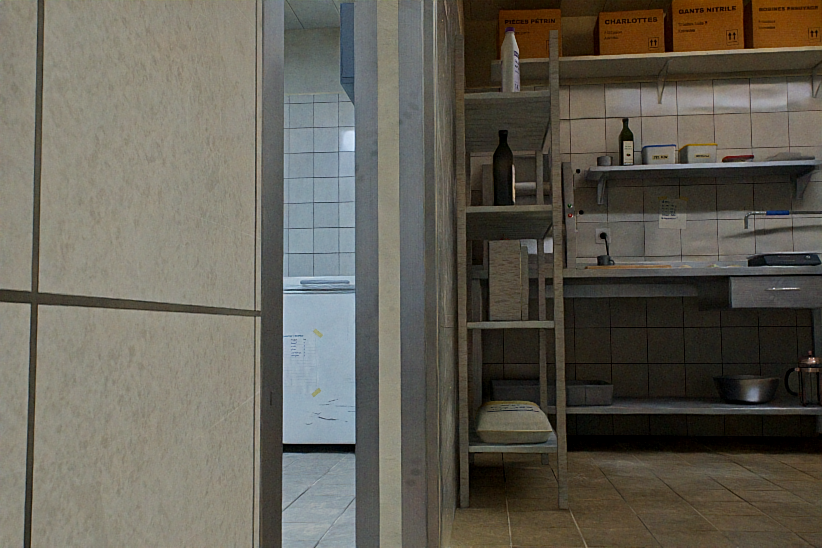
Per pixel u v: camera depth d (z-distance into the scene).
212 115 0.353
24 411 0.208
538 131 3.231
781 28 4.191
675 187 4.476
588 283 4.290
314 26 4.706
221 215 0.362
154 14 0.293
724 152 4.463
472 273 3.841
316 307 3.854
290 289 3.875
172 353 0.305
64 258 0.228
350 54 1.632
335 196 4.657
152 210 0.288
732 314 4.399
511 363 4.495
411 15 1.496
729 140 4.465
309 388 3.829
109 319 0.255
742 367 4.375
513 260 2.779
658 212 4.475
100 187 0.250
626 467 3.396
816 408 3.680
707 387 4.385
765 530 2.331
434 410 1.507
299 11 4.485
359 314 1.466
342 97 4.694
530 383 4.260
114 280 0.258
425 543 1.426
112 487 0.255
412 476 1.437
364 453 1.448
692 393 4.391
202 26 0.342
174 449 0.305
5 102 0.202
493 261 2.789
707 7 4.243
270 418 0.433
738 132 4.464
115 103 0.261
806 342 4.353
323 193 4.665
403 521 1.433
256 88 0.421
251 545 0.401
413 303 1.458
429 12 1.561
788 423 4.333
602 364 4.447
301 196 4.677
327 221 4.651
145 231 0.282
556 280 2.665
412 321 1.456
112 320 0.257
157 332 0.291
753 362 4.372
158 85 0.295
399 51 1.493
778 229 4.407
